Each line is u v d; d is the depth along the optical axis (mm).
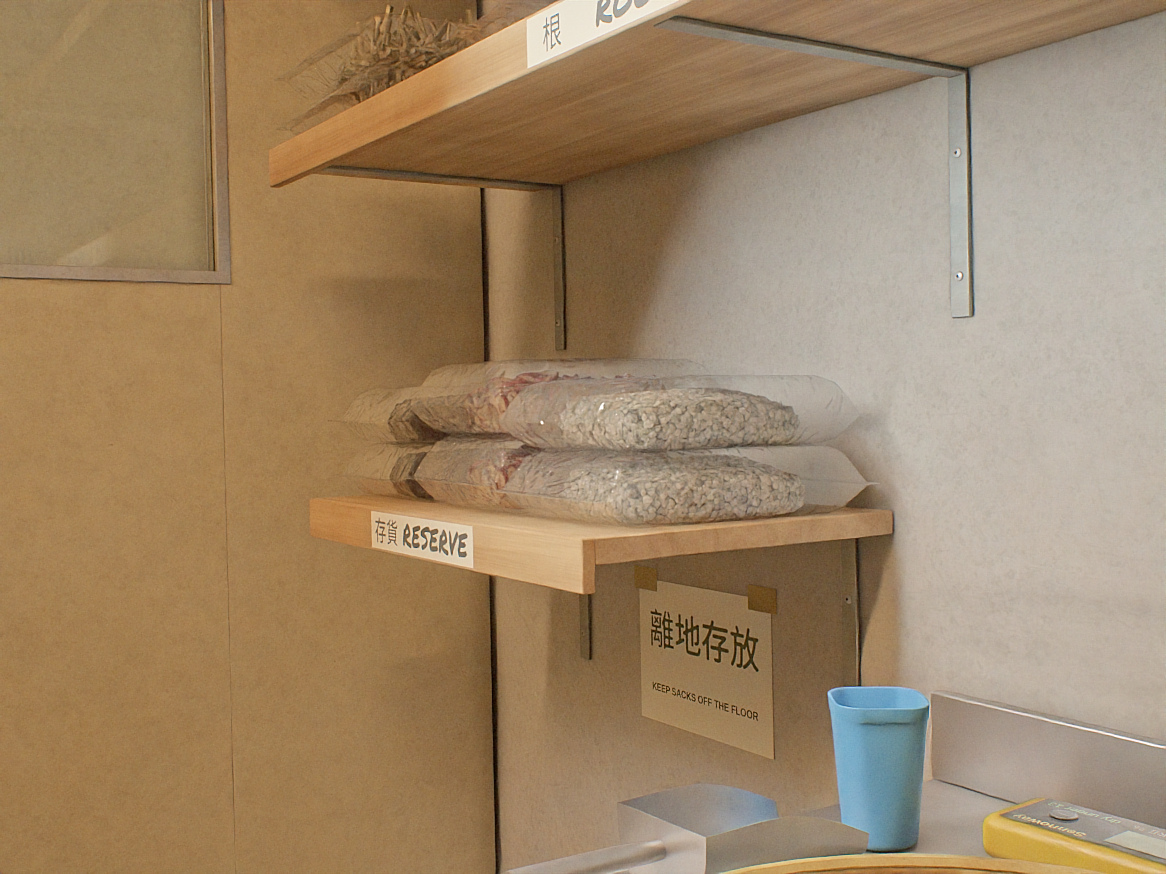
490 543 1006
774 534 991
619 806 811
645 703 1368
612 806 1429
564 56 861
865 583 1092
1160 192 854
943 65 968
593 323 1434
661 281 1325
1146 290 865
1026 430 950
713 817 857
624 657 1401
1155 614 866
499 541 994
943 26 870
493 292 1625
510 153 1285
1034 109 936
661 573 1339
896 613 1064
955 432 1006
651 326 1342
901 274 1049
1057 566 930
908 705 891
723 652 1255
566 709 1505
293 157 1289
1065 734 908
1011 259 957
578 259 1456
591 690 1459
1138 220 868
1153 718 869
